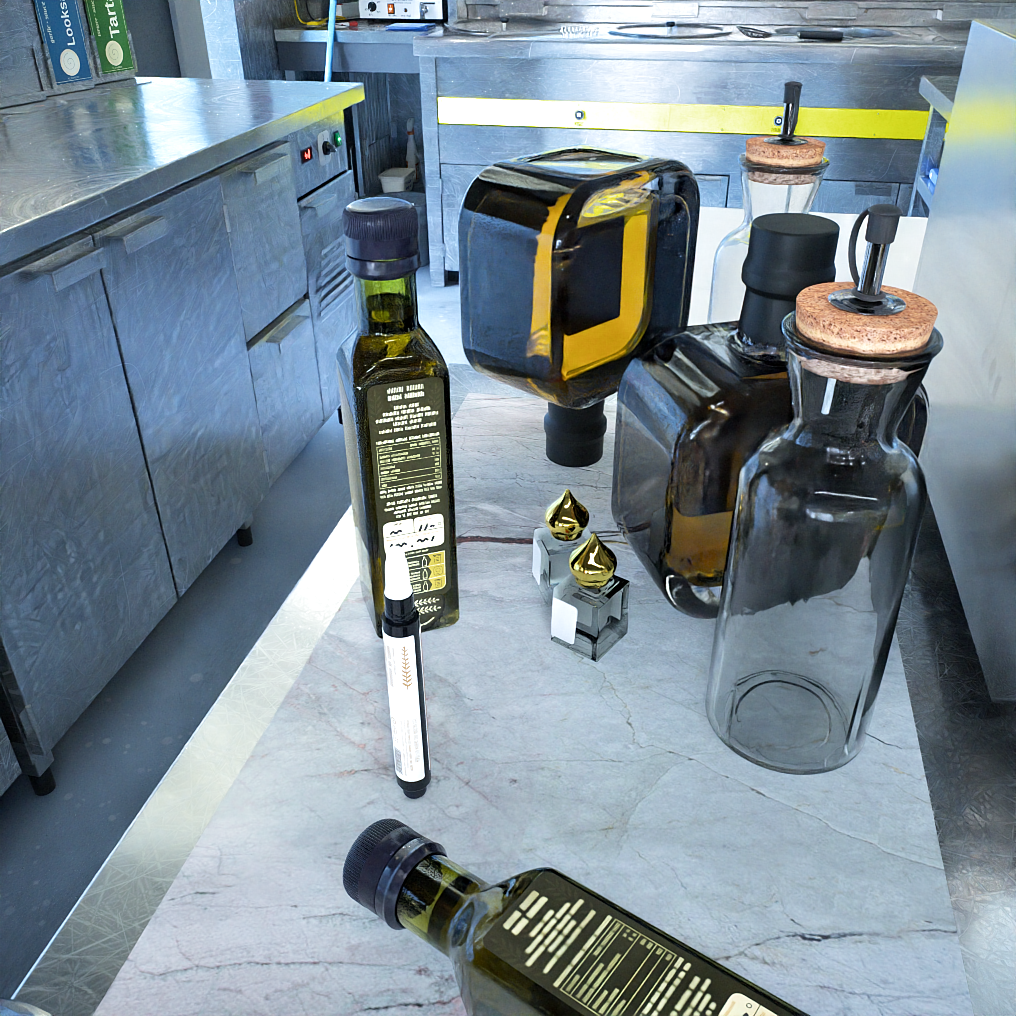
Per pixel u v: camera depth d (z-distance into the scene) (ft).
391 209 1.309
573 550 1.580
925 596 1.764
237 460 6.357
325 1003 1.097
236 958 1.146
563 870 1.250
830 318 1.092
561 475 2.144
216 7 10.587
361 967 1.135
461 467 2.179
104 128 5.911
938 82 7.378
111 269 4.810
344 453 8.437
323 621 1.711
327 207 7.203
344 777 1.388
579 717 1.490
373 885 1.131
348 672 1.583
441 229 11.890
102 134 5.741
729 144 10.670
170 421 5.499
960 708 1.512
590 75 10.649
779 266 1.455
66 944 1.171
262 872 1.250
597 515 1.998
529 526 1.964
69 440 4.631
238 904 1.209
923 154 7.827
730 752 1.425
